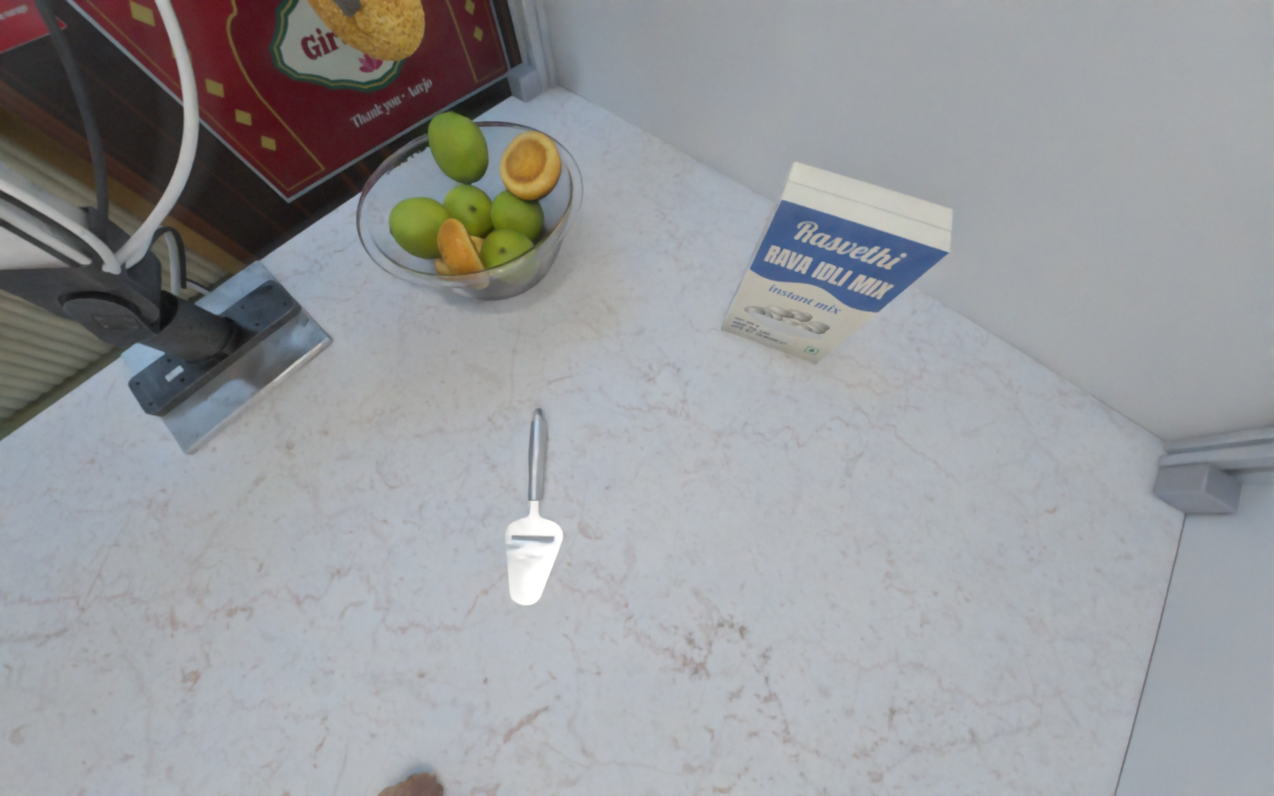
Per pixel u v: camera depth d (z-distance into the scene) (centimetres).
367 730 27.7
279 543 32.6
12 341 96.8
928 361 39.9
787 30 33.2
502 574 32.0
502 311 41.9
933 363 39.8
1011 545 32.9
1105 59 22.6
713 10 35.9
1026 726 27.8
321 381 38.6
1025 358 40.1
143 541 32.5
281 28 88.9
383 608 30.8
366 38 23.0
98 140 20.7
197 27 79.3
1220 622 27.4
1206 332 28.6
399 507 33.9
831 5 29.8
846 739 27.6
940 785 26.5
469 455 35.8
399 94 117.6
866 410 37.7
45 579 31.2
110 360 113.2
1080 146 26.2
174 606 30.6
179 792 26.0
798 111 37.9
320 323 41.3
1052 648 29.8
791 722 28.1
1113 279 30.4
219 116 90.9
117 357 114.1
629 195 48.7
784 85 36.9
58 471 34.8
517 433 36.6
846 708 28.4
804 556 32.6
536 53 52.0
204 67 83.8
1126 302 30.9
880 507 34.1
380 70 109.6
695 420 37.2
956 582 31.7
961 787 26.5
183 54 20.3
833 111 35.7
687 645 30.1
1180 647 28.4
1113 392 36.7
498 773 26.8
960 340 40.9
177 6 75.5
